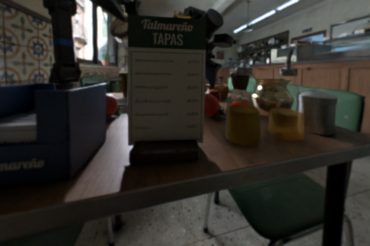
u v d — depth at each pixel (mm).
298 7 4257
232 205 893
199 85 219
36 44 861
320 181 1108
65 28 521
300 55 2294
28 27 807
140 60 207
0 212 121
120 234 723
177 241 698
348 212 863
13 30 725
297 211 422
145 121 212
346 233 454
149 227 758
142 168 179
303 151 226
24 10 770
